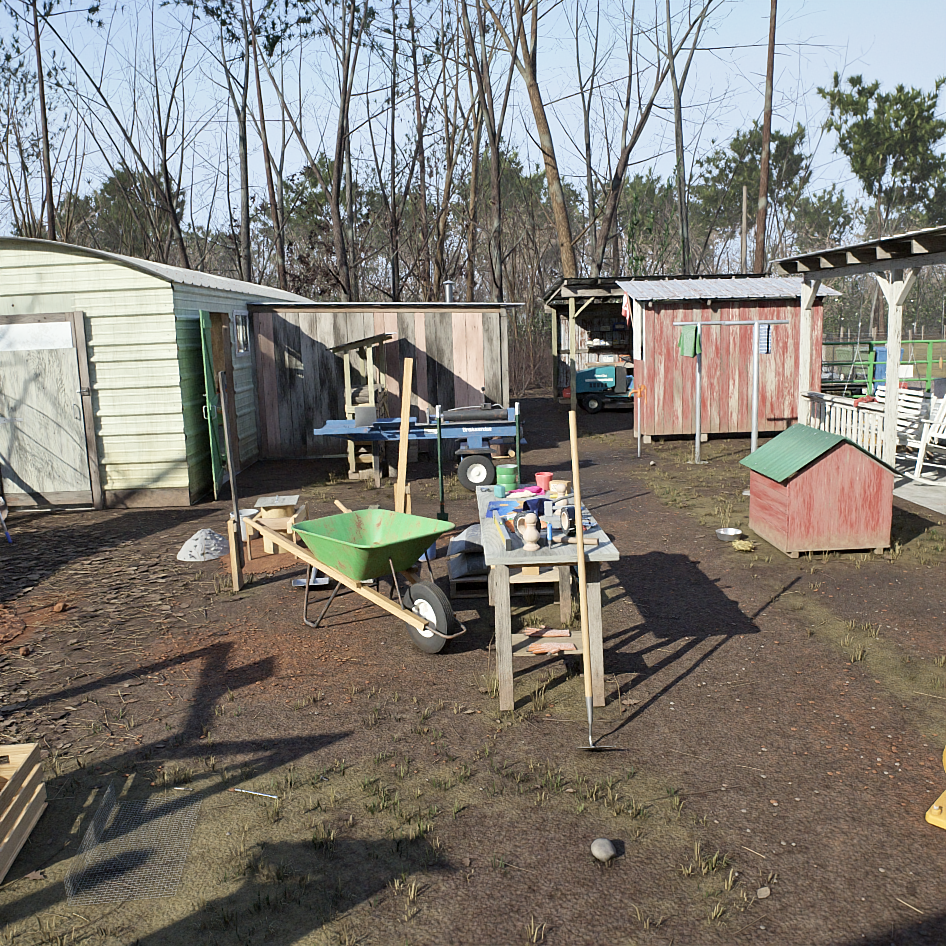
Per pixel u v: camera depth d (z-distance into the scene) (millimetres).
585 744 3422
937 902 2367
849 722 3505
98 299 8214
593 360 18603
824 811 2868
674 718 3618
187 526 7636
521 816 2930
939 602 4921
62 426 8348
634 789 3073
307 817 2960
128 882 2595
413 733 3573
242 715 3783
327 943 2322
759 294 11514
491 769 3255
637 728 3543
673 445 11644
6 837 2826
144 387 8358
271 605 5334
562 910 2432
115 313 8216
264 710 3831
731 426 11876
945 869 2513
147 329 8277
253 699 3952
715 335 11652
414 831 2801
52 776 3265
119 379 8353
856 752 3253
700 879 2544
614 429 13646
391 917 2427
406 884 2577
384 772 3256
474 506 8097
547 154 25076
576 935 2325
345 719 3721
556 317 18405
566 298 18212
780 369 11752
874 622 4648
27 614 5274
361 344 9495
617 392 16226
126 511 8390
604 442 12155
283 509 6540
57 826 2917
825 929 2292
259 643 4675
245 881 2605
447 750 3420
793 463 5975
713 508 7457
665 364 11706
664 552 6258
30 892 2552
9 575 6180
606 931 2334
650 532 6874
